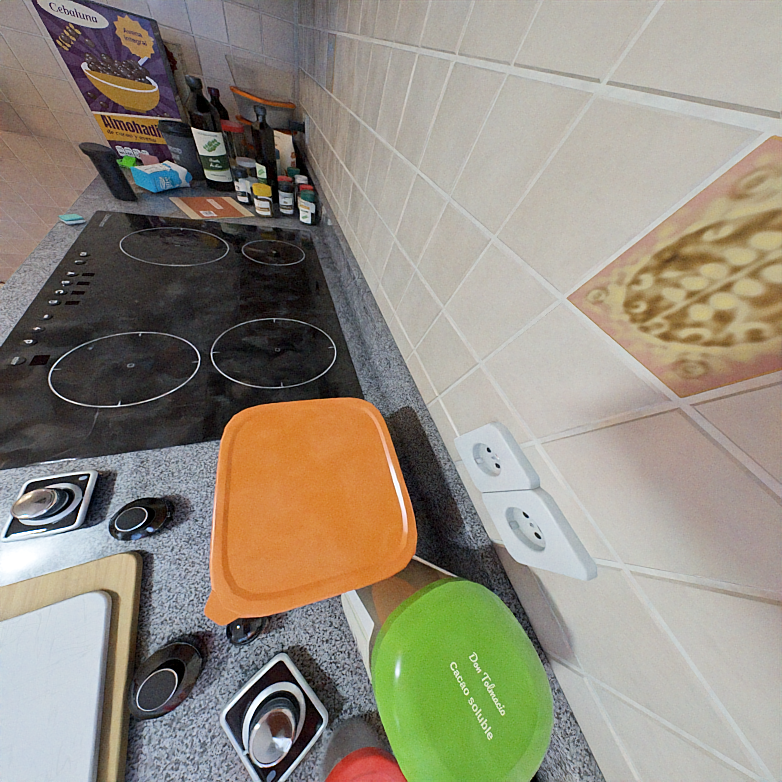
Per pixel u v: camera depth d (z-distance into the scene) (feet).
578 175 0.520
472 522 0.938
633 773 0.571
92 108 2.497
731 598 0.401
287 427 0.826
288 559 0.621
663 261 0.422
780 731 0.373
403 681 0.448
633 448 0.493
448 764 0.401
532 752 0.427
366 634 0.586
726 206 0.357
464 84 0.764
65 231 1.924
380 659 0.483
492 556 0.882
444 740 0.415
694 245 0.389
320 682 0.827
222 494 0.671
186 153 2.668
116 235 1.999
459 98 0.789
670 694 0.489
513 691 0.466
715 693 0.431
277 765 0.687
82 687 0.692
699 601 0.435
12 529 0.860
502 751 0.420
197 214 2.439
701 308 0.390
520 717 0.448
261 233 2.464
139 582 0.872
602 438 0.541
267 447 0.775
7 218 3.860
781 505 0.349
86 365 1.306
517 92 0.616
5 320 1.381
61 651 0.721
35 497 0.870
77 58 2.226
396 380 1.354
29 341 1.318
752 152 0.333
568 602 0.663
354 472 0.782
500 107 0.663
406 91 1.049
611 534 0.548
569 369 0.586
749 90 0.331
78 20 2.065
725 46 0.343
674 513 0.450
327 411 0.891
